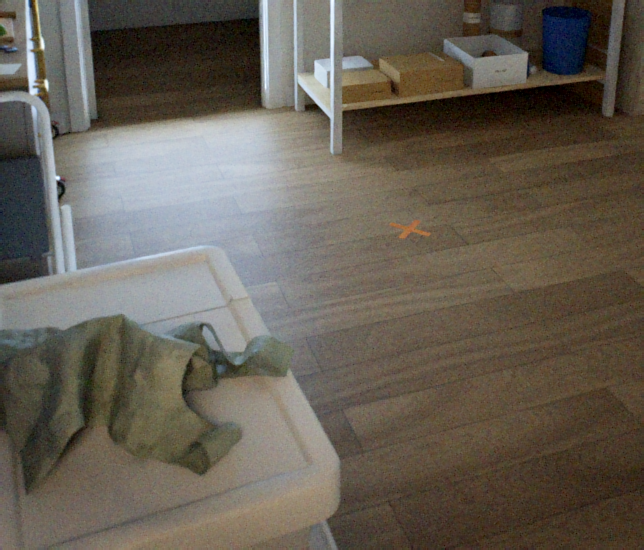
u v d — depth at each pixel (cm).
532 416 222.9
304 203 333.7
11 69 202.1
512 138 397.3
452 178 356.4
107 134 396.0
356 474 203.5
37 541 89.4
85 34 399.1
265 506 93.7
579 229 316.8
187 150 380.0
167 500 94.6
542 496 197.9
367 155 377.3
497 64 401.7
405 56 407.9
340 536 186.7
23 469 97.3
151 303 130.2
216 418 106.9
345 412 223.4
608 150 385.6
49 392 100.3
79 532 90.5
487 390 232.2
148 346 103.0
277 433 104.6
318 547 124.5
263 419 106.8
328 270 288.2
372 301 271.3
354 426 218.6
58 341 102.5
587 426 219.6
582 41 417.7
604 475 204.1
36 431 98.1
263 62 425.3
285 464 99.8
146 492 95.7
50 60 386.6
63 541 89.4
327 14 427.3
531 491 199.2
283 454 101.3
